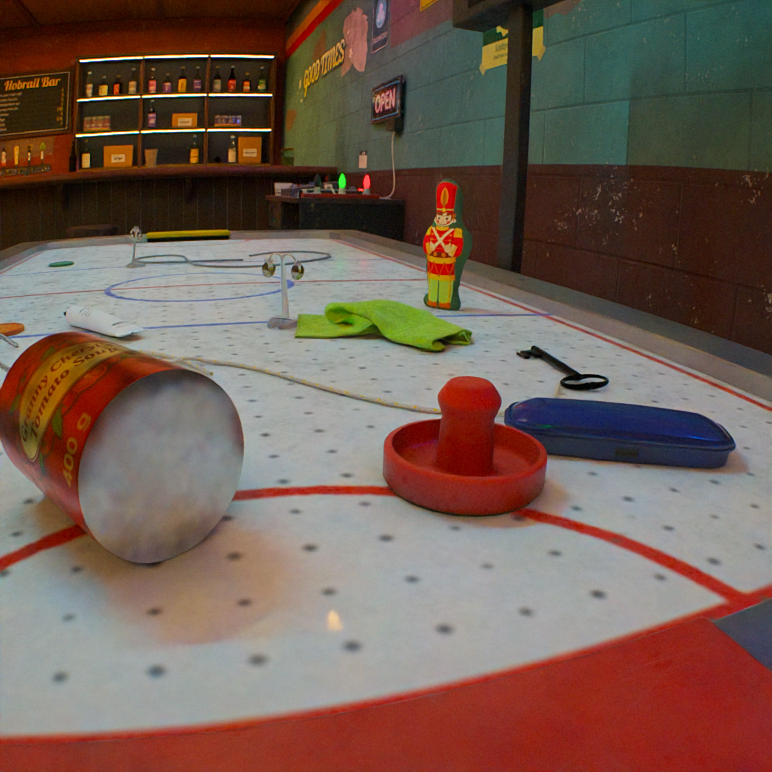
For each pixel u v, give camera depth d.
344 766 0.147
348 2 3.711
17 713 0.177
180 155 5.951
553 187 1.809
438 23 2.454
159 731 0.182
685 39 1.209
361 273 1.244
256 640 0.232
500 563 0.290
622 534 0.316
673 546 0.304
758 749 0.145
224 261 1.401
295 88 5.464
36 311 0.837
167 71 5.639
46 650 0.211
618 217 1.541
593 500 0.353
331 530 0.315
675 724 0.158
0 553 0.268
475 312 0.890
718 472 0.391
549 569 0.286
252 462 0.388
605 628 0.243
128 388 0.246
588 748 0.153
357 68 3.599
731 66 1.101
